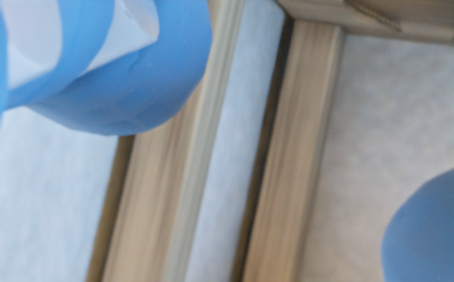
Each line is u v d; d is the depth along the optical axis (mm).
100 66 101
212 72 755
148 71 108
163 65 110
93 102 107
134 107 112
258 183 1025
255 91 991
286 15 1044
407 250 123
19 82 66
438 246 120
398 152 1006
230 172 957
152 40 99
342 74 1042
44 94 88
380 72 1032
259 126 1011
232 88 941
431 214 122
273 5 1009
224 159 942
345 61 1045
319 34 1015
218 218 944
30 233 669
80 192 720
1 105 58
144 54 106
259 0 976
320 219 1011
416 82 1019
